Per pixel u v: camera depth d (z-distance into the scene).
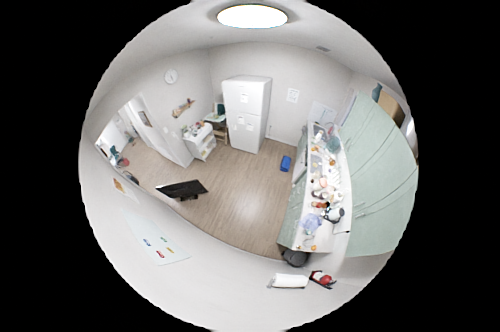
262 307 0.148
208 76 1.862
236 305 0.152
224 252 1.028
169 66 0.887
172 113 1.495
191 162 2.486
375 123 0.362
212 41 0.795
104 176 0.280
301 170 1.665
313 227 0.879
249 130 2.047
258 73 1.630
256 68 1.548
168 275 0.184
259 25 0.248
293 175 2.119
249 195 2.051
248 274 0.590
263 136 2.610
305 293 0.243
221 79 1.950
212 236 1.576
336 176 1.238
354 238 0.341
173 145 1.797
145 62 0.385
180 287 0.149
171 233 0.730
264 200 1.991
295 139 2.621
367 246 0.176
